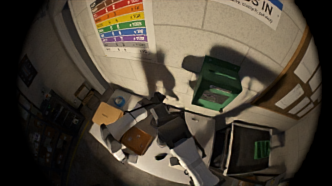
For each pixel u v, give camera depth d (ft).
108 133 0.904
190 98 1.979
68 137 2.899
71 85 3.888
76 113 3.640
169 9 0.730
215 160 2.244
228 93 0.936
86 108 5.046
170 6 0.697
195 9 0.652
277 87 0.742
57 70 2.508
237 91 0.852
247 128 1.880
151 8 0.752
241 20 0.527
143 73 1.839
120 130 0.900
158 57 1.366
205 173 0.468
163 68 1.528
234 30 0.653
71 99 4.003
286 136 1.137
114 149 0.837
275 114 1.175
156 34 1.046
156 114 0.854
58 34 1.478
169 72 1.558
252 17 0.429
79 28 1.143
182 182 1.277
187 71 1.396
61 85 3.022
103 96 5.799
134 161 1.565
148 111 1.244
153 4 0.711
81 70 3.650
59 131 2.155
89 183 1.698
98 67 2.329
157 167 1.536
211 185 0.399
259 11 0.322
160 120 0.807
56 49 1.995
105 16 0.901
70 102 3.920
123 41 1.278
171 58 1.300
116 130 0.868
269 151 1.101
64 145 2.477
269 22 0.325
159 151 1.792
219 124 2.646
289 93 0.601
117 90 2.924
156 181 2.736
